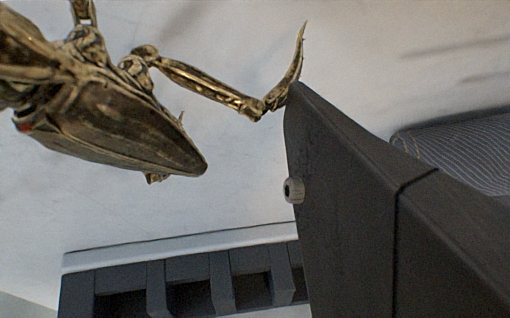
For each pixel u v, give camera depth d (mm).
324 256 85
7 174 178
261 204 244
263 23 126
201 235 267
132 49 85
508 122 168
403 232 62
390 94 167
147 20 119
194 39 128
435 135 170
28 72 57
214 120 165
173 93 148
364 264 72
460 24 139
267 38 131
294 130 97
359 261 73
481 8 134
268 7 121
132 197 213
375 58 147
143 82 80
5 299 436
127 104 74
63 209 213
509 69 164
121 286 256
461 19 137
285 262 262
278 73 146
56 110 69
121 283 257
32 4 111
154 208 228
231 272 260
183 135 87
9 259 259
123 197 211
